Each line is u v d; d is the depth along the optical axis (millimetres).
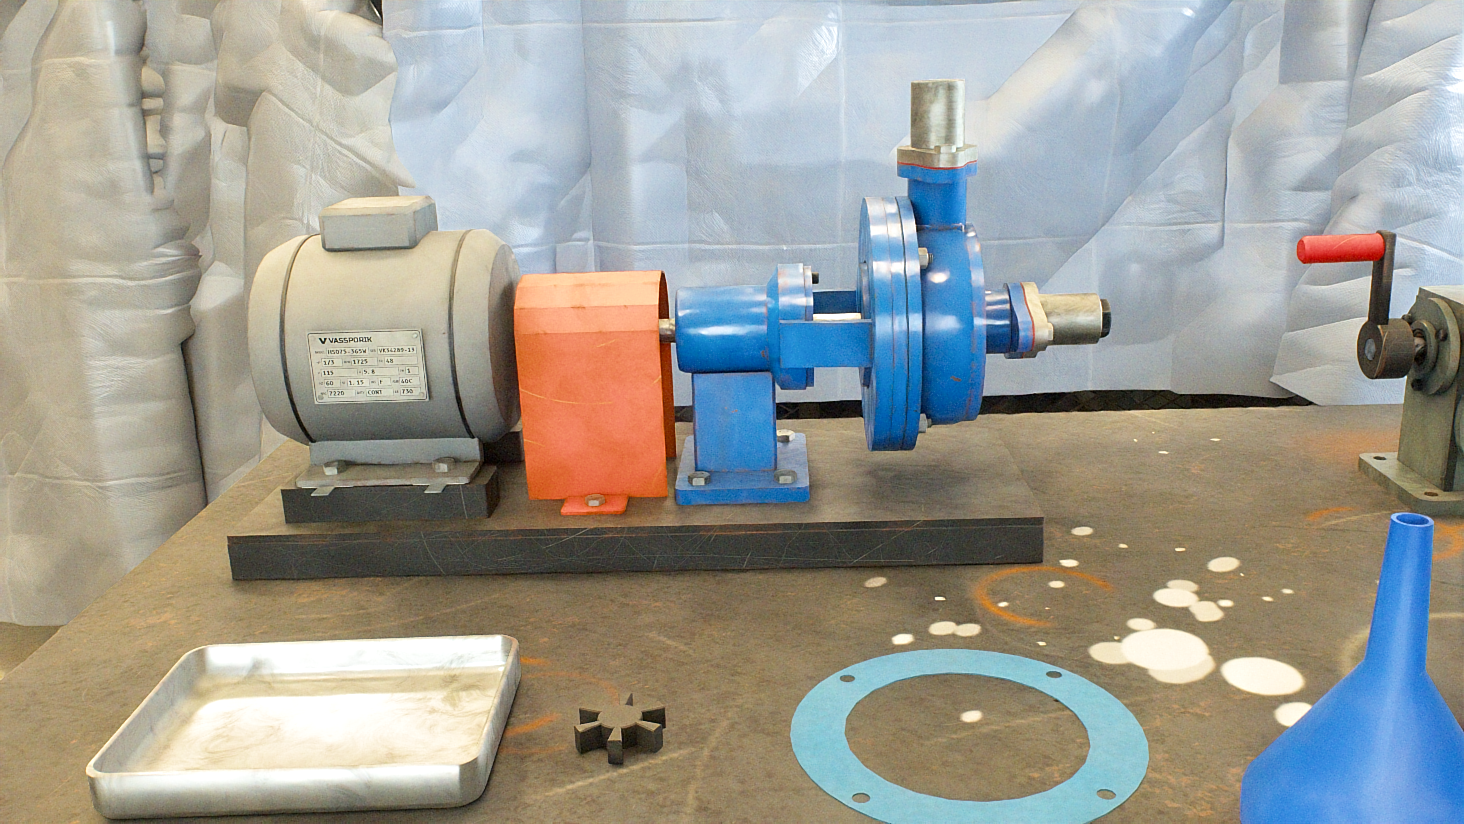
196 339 2387
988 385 2314
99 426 2331
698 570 772
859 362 769
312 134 2166
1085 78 2114
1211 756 558
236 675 647
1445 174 2034
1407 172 2032
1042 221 2217
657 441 801
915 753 569
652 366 788
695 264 2267
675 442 884
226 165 2312
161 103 2271
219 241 2352
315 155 2177
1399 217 2052
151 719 595
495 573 776
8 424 2421
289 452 1028
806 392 2322
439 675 645
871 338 764
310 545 774
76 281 2273
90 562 2411
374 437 802
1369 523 804
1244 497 855
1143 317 2281
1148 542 787
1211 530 802
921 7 2151
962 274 754
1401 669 470
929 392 768
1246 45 2167
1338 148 2119
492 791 552
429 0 2104
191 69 2263
